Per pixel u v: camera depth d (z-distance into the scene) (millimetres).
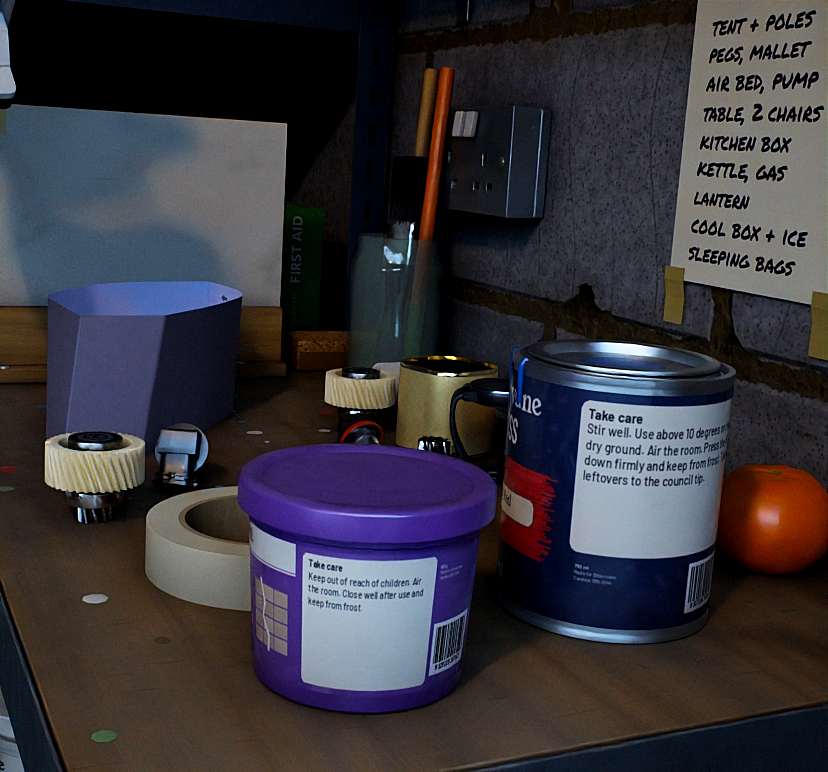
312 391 1006
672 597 514
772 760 461
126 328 756
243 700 439
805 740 467
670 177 807
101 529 620
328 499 427
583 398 497
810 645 524
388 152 1221
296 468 466
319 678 430
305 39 1401
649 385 490
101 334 749
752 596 580
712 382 501
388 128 1205
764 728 455
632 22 841
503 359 1019
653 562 507
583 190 902
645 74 829
